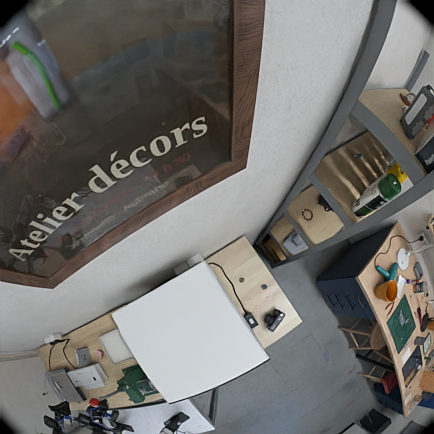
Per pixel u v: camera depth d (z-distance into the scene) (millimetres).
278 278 1618
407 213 855
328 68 200
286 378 1257
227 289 909
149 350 472
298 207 884
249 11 77
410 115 197
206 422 602
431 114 128
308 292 1551
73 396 539
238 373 439
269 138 326
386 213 344
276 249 1434
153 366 451
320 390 1143
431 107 116
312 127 373
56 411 240
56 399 806
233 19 87
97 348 747
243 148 273
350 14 78
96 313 735
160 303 527
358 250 1288
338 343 1328
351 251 1428
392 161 548
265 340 805
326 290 1364
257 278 921
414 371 467
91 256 274
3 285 160
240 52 123
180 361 459
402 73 271
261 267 939
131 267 492
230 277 930
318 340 1371
